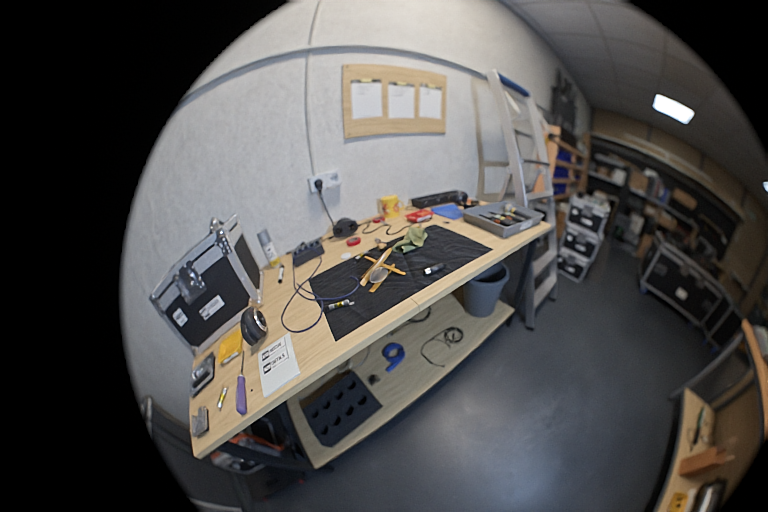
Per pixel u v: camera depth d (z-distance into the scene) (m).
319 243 0.593
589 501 0.448
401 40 0.331
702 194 1.288
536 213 0.851
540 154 1.039
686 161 1.258
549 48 0.728
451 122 0.871
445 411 0.935
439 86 0.650
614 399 0.901
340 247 0.642
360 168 0.711
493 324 1.156
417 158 0.890
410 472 0.666
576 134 2.109
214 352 0.238
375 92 0.495
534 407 0.942
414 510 0.505
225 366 0.226
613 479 0.504
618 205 2.507
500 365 1.159
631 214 2.416
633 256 2.521
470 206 0.929
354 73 0.364
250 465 0.298
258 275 0.442
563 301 1.611
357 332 0.365
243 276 0.316
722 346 0.747
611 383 0.993
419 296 0.452
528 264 1.014
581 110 1.892
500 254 0.608
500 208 0.949
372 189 0.820
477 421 0.895
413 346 1.024
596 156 2.596
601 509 0.379
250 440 0.340
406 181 0.931
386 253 0.492
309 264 0.559
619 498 0.388
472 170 1.220
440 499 0.565
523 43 0.607
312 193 0.611
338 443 0.587
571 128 1.651
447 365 0.947
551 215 1.241
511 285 1.756
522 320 1.442
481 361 1.181
